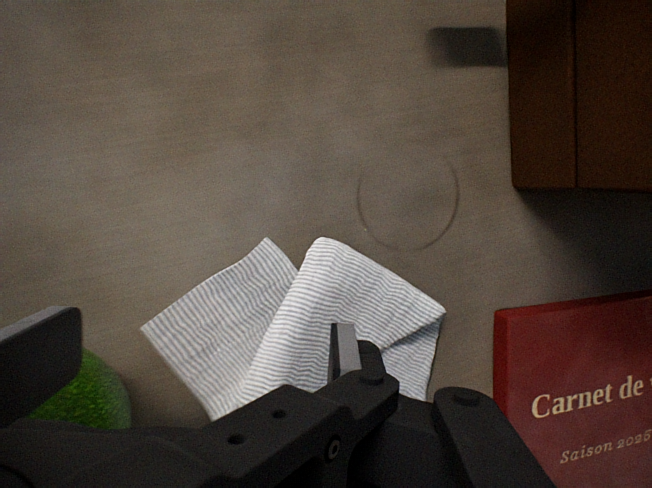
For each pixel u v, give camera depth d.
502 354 0.260
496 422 0.083
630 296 0.284
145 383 0.212
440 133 0.242
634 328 0.282
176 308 0.209
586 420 0.279
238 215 0.216
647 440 0.297
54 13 0.185
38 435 0.071
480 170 0.252
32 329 0.116
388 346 0.239
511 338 0.255
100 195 0.197
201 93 0.205
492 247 0.261
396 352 0.245
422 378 0.253
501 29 0.246
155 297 0.209
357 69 0.225
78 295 0.200
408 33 0.231
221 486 0.053
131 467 0.052
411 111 0.236
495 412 0.086
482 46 0.244
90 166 0.195
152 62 0.197
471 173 0.251
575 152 0.215
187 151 0.206
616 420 0.287
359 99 0.227
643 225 0.293
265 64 0.212
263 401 0.074
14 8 0.180
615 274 0.291
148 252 0.206
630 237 0.291
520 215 0.264
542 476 0.068
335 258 0.216
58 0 0.185
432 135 0.241
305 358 0.215
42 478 0.062
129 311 0.207
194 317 0.212
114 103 0.195
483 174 0.253
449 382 0.263
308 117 0.220
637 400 0.290
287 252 0.225
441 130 0.242
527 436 0.267
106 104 0.194
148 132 0.200
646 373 0.290
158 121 0.201
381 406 0.088
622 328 0.279
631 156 0.186
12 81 0.183
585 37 0.199
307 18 0.215
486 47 0.245
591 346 0.273
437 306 0.239
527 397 0.263
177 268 0.211
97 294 0.202
